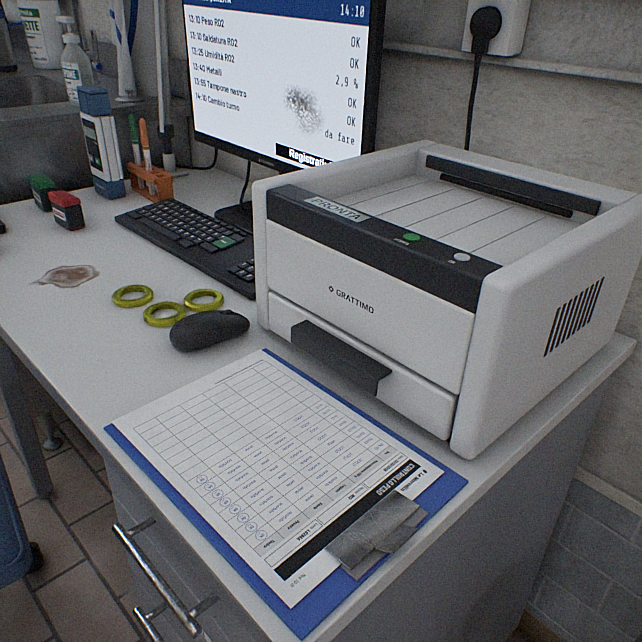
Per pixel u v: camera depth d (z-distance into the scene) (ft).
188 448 1.937
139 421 2.044
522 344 1.788
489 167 2.544
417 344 1.884
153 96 4.702
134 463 1.892
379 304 1.950
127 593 4.108
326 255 2.065
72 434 5.467
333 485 1.818
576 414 2.548
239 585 1.531
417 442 2.021
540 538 3.145
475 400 1.783
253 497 1.766
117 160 3.900
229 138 3.670
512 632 3.785
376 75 2.695
